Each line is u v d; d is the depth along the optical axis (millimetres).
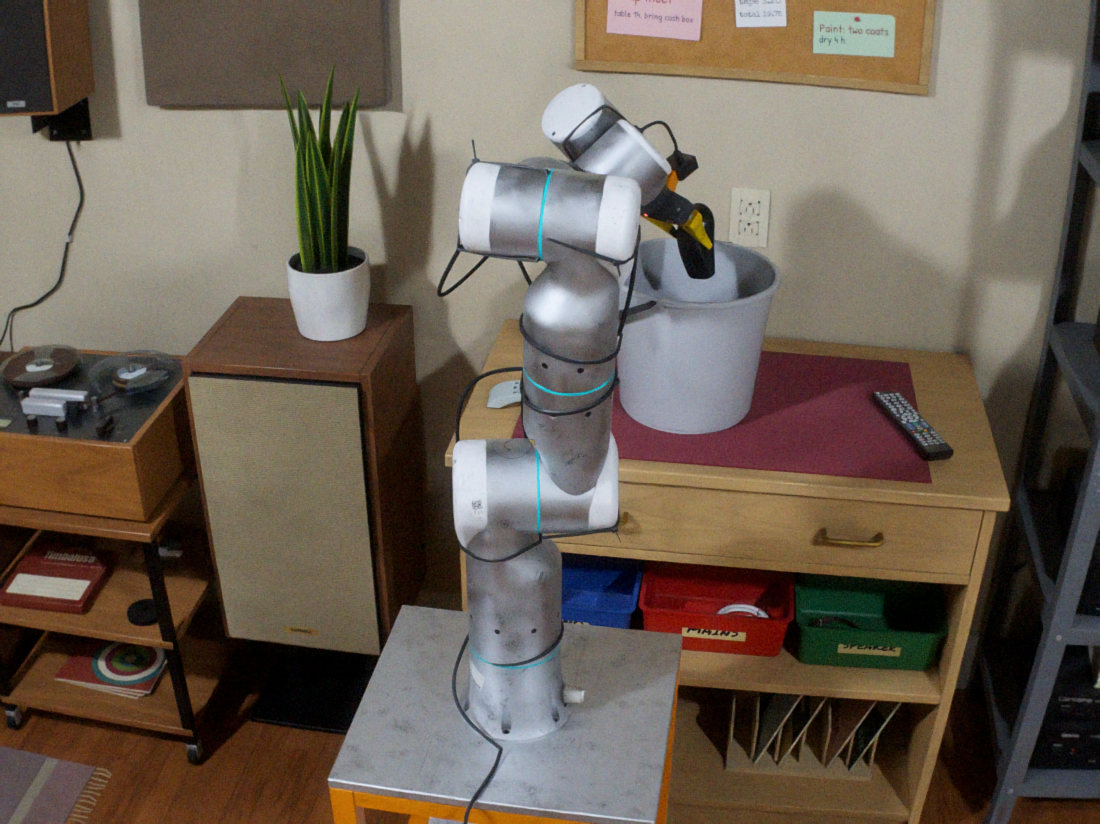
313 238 2200
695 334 1943
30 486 2245
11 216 2510
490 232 1317
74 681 2557
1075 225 2168
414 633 1930
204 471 2287
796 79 2128
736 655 2231
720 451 2010
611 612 2191
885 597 2298
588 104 1706
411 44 2216
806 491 1941
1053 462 2436
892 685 2153
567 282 1349
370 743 1719
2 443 2205
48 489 2241
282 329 2310
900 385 2210
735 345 1971
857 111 2156
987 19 2030
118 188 2443
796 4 2066
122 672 2587
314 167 2112
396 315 2362
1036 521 2361
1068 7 1990
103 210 2473
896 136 2167
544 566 1626
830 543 1957
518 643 1659
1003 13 2019
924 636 2124
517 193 1303
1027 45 2040
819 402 2153
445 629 1940
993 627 2632
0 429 2221
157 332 2600
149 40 2228
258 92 2254
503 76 2224
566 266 1336
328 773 2514
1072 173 2110
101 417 2260
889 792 2328
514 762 1691
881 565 2003
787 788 2347
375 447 2228
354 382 2168
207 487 2305
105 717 2495
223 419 2223
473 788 1648
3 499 2273
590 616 2212
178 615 2425
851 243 2282
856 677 2174
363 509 2274
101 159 2416
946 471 1966
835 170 2217
